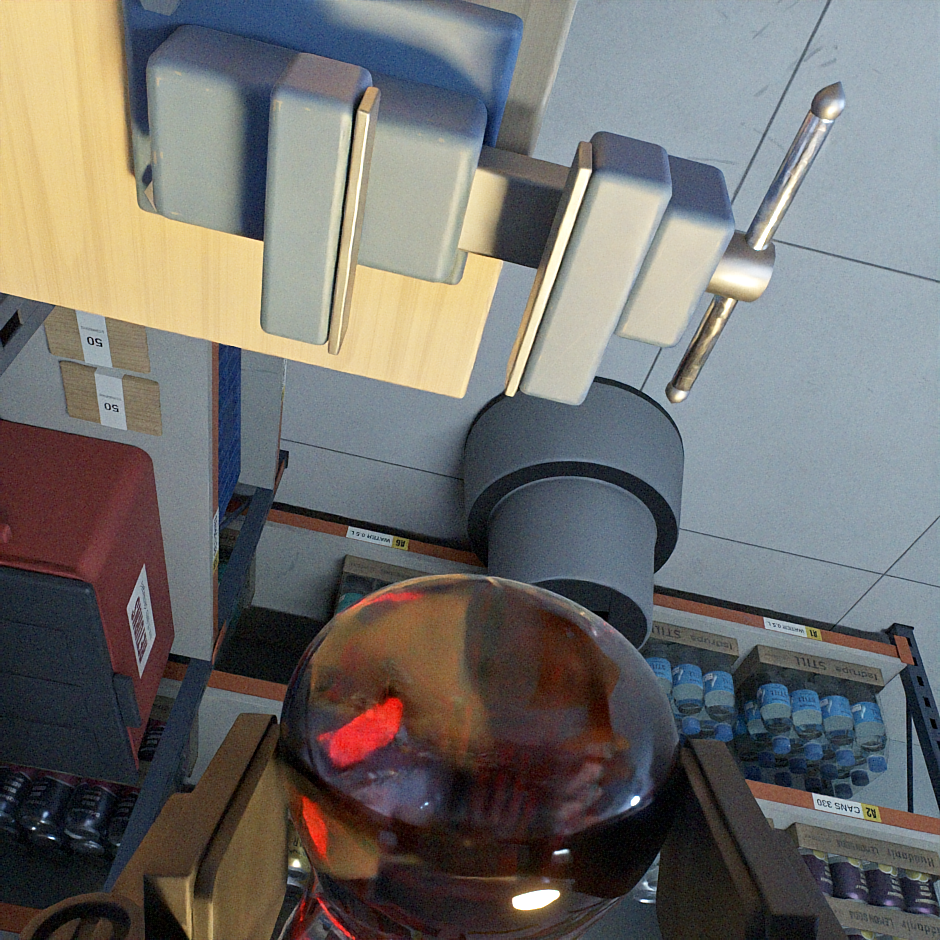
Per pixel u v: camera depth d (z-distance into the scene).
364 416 1.639
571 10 0.277
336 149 0.233
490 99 0.284
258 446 1.572
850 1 1.050
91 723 1.073
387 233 0.283
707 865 0.107
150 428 0.996
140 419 0.988
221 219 0.286
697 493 1.687
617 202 0.235
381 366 0.391
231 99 0.257
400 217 0.279
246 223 0.287
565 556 1.310
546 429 1.435
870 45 1.082
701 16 1.080
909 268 1.294
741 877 0.097
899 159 1.180
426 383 0.395
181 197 0.282
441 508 1.803
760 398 1.502
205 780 0.109
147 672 1.188
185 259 0.361
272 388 1.466
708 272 0.272
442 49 0.274
